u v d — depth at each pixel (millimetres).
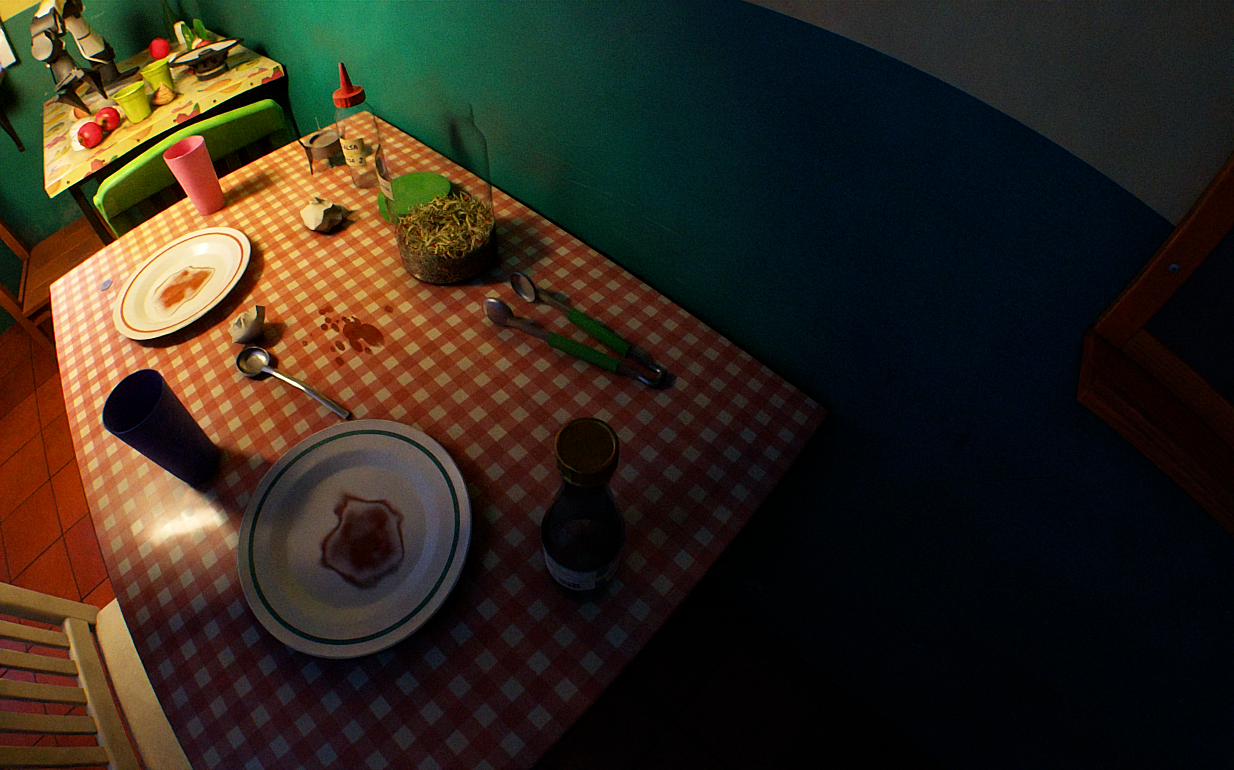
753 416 546
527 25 543
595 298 634
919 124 340
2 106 1038
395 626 378
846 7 320
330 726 339
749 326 608
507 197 752
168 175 749
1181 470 241
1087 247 295
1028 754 667
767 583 971
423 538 438
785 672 1052
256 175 778
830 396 580
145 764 492
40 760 338
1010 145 299
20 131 1146
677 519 472
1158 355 276
